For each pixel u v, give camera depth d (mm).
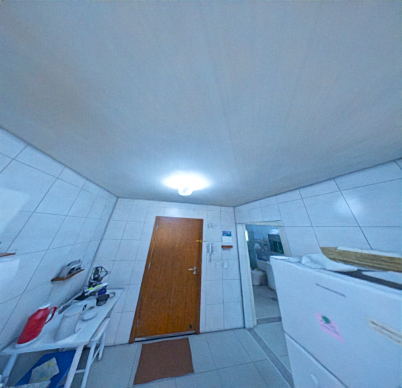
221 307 1804
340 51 319
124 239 1897
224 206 2558
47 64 372
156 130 610
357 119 505
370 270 592
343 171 929
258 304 2325
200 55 338
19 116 563
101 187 1616
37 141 736
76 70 383
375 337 376
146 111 511
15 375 921
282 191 1457
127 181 1352
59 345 856
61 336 895
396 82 378
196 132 612
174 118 538
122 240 1885
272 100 446
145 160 897
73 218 1228
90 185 1397
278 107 470
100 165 1006
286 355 1391
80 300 1334
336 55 326
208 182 1275
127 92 440
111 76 395
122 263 1764
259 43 311
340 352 439
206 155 802
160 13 274
